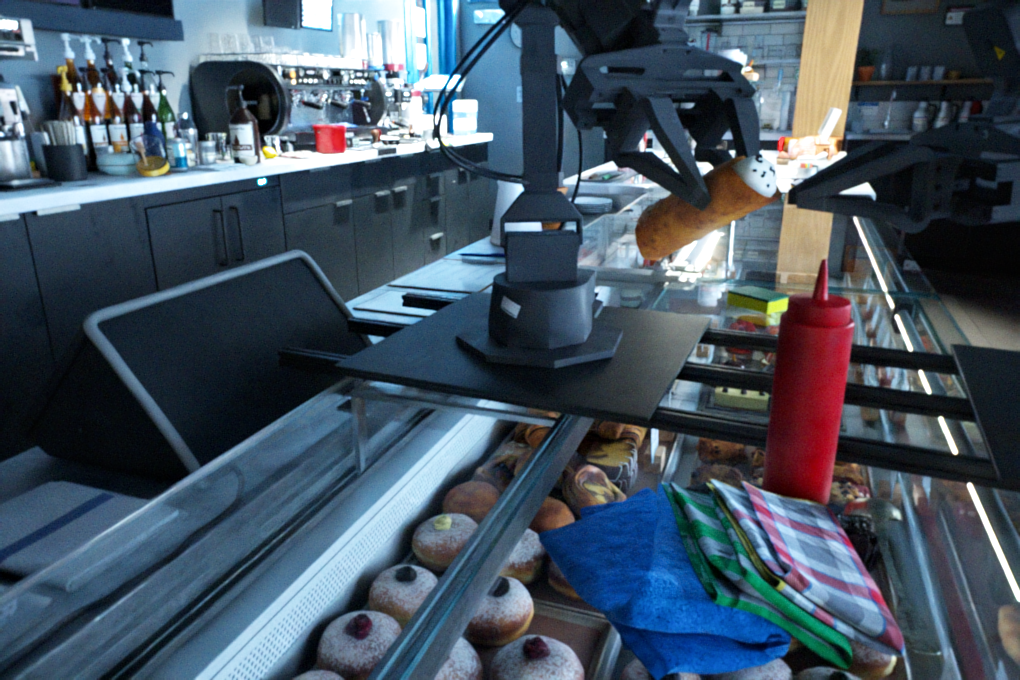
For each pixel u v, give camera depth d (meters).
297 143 3.634
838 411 0.607
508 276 0.936
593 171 3.318
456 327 1.033
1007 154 0.492
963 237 5.226
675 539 0.527
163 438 0.834
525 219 0.925
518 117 6.590
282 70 3.571
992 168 0.441
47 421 0.892
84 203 2.380
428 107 6.316
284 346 1.032
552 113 0.921
